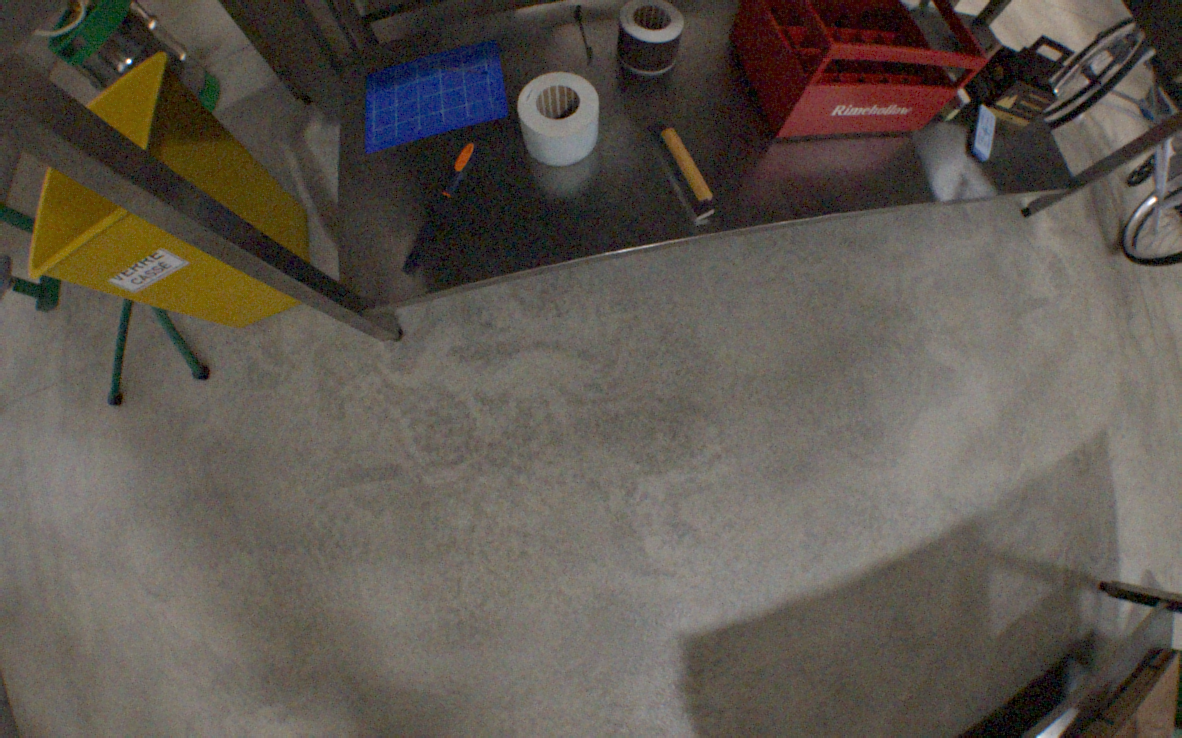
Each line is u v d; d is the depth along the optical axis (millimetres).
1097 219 997
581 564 810
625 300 909
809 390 877
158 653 724
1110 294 942
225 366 874
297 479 830
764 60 706
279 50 728
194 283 632
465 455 848
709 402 871
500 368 881
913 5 880
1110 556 778
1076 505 815
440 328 895
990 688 727
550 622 787
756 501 834
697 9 832
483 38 808
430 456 846
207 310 741
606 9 827
